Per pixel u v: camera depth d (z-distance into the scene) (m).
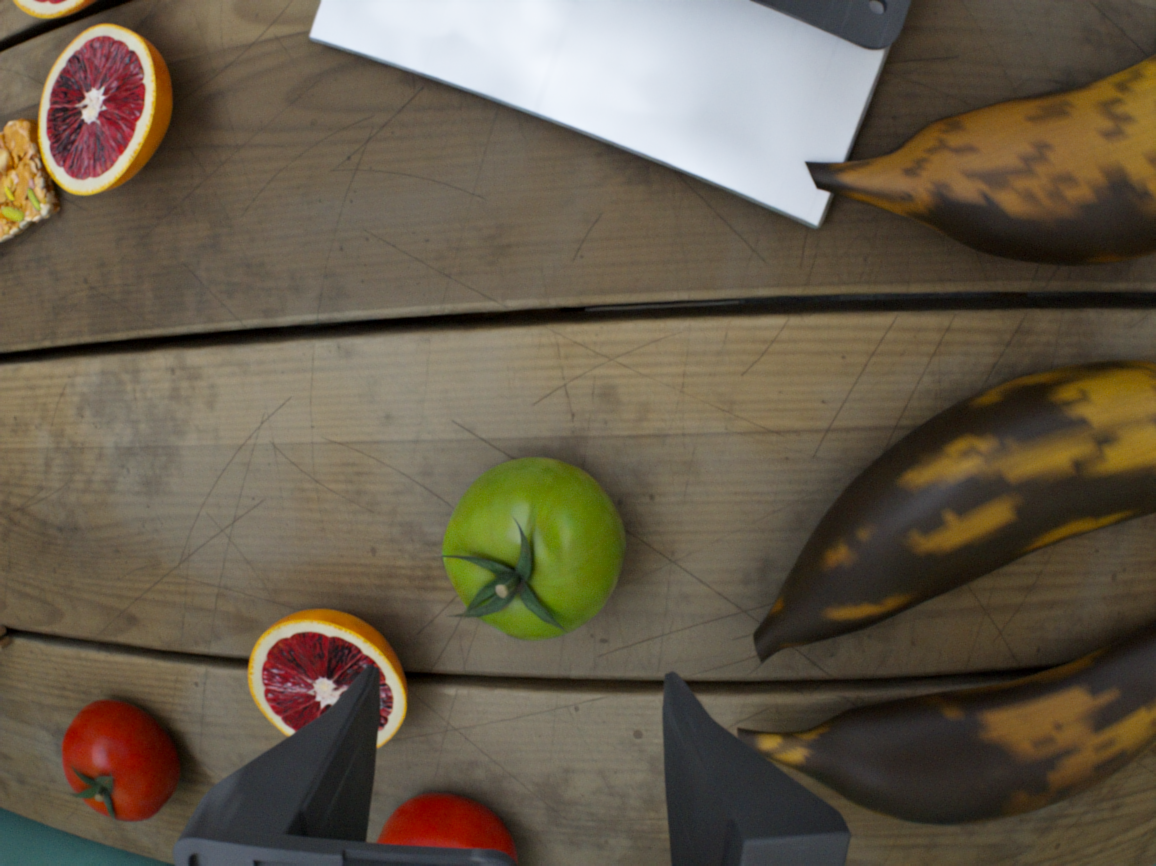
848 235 0.330
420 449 0.389
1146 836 0.366
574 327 0.362
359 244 0.371
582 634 0.397
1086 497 0.294
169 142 0.376
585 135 0.340
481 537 0.337
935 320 0.331
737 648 0.384
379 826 0.455
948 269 0.324
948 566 0.314
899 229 0.325
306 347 0.388
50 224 0.400
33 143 0.379
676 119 0.320
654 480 0.371
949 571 0.316
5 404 0.436
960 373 0.334
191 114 0.370
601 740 0.411
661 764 0.408
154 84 0.333
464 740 0.427
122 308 0.403
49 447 0.435
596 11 0.315
